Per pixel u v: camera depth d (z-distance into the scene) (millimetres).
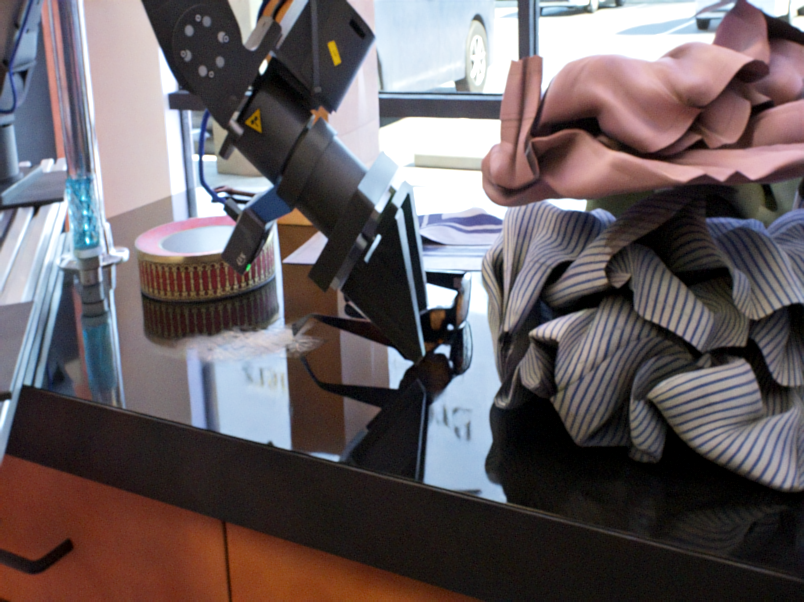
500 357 681
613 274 590
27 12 1104
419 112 3377
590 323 598
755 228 629
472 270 968
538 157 631
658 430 570
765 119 579
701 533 513
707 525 520
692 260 611
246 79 674
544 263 639
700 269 614
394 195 712
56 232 1157
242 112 705
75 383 754
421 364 750
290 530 641
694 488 556
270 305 903
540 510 543
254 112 697
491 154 661
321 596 670
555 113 611
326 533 625
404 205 742
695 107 587
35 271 913
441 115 3335
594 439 589
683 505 540
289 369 756
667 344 583
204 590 731
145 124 4029
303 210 717
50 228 1091
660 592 512
